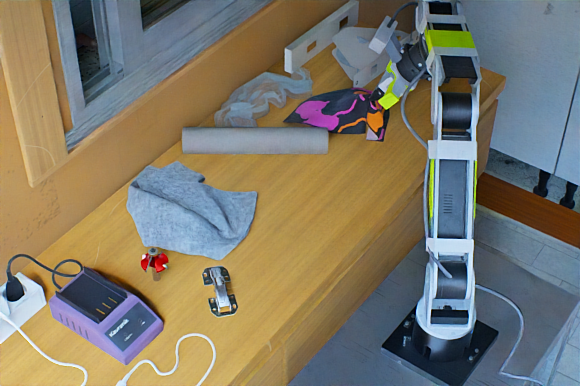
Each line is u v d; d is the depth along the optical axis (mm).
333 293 1603
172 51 1703
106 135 1646
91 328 1393
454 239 1396
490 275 1611
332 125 1788
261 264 1557
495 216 2726
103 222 1628
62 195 1608
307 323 1557
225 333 1448
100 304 1423
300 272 1544
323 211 1651
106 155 1670
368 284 1742
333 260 1564
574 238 2639
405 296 1576
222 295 1480
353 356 1482
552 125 2544
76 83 1514
